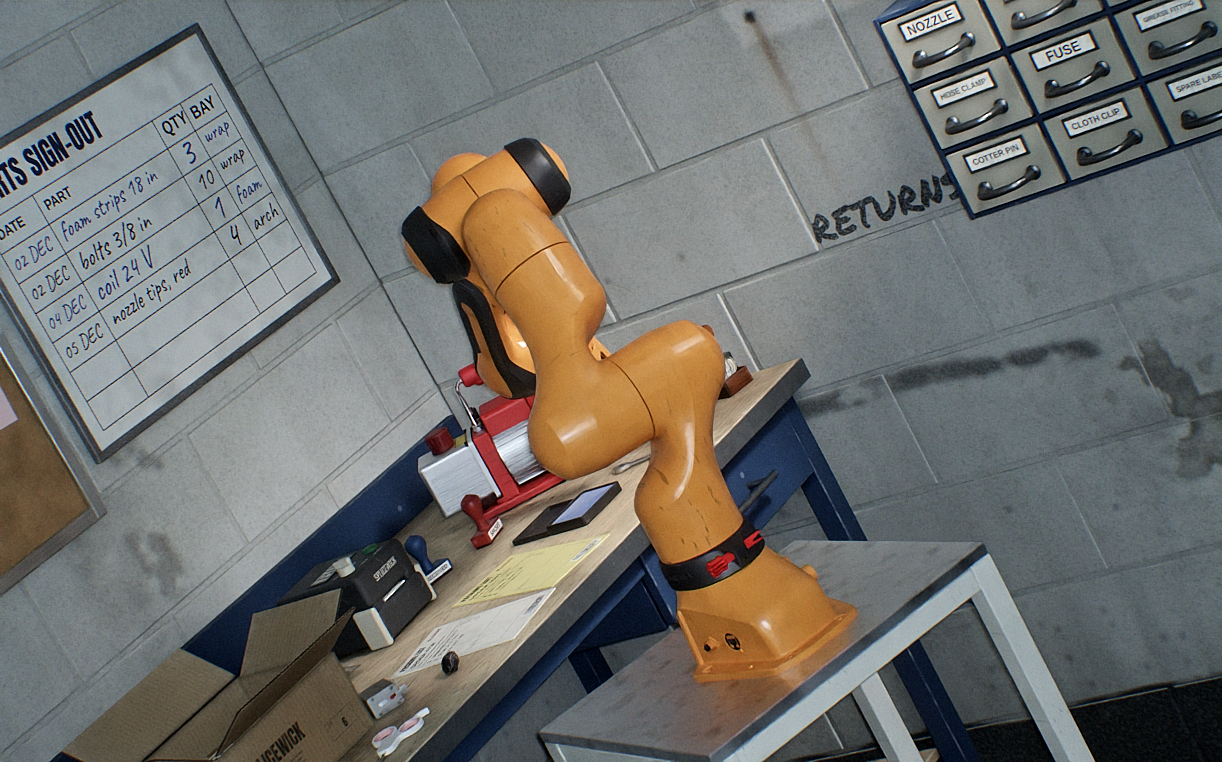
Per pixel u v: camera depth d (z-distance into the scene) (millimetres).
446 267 3387
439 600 4009
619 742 3253
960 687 4430
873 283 4165
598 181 4331
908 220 4087
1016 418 4149
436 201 3404
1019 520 4229
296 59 4519
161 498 4167
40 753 3882
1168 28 3456
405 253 4591
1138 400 4032
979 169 3676
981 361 4134
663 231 4312
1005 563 4278
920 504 4307
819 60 4037
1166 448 4044
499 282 3292
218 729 3654
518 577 3908
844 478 4357
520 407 4258
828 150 4099
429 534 4390
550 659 3714
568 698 4742
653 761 3206
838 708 4575
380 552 3964
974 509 4261
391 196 4550
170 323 4257
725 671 3269
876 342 4211
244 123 4487
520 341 3746
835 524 4302
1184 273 3903
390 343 4630
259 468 4334
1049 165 3625
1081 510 4171
